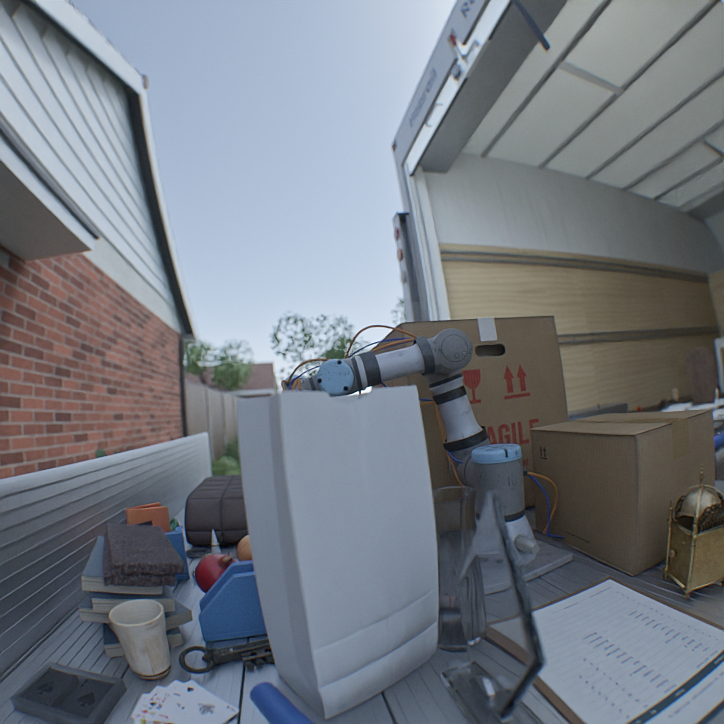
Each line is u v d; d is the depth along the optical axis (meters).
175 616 0.388
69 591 0.411
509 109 1.967
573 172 2.645
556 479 0.611
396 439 0.360
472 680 0.251
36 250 1.493
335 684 0.255
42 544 0.381
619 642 0.256
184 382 4.952
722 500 0.298
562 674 0.243
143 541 0.442
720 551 0.269
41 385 1.719
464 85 1.548
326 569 0.277
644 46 1.207
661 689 0.165
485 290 2.272
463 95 1.623
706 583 0.268
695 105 1.519
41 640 0.300
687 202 2.882
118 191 2.785
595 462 0.500
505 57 1.331
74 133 1.887
